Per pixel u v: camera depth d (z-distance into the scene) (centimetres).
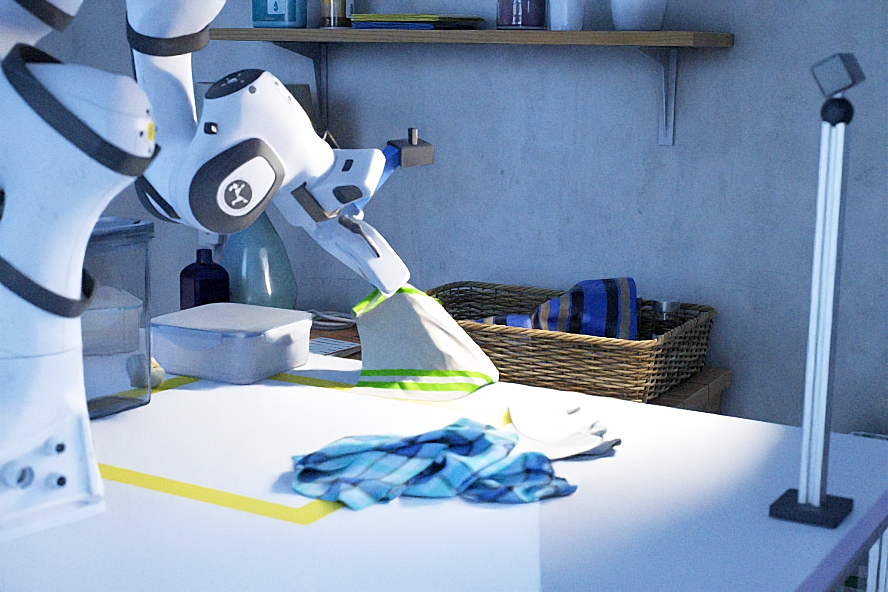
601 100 219.1
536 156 226.0
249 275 229.5
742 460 139.9
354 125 241.8
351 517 121.3
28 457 117.7
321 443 143.7
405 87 235.8
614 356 187.2
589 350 188.9
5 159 114.9
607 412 157.7
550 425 151.0
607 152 219.9
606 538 117.0
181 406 157.6
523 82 225.1
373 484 126.3
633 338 203.4
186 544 114.2
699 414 157.4
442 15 213.4
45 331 119.0
